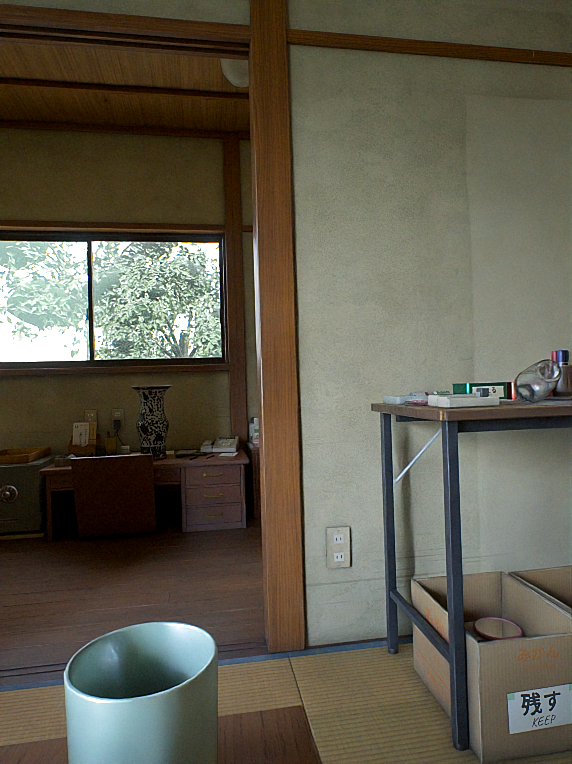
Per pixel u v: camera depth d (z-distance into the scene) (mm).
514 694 1097
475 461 1693
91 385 3380
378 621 1629
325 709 1283
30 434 3313
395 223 1662
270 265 1575
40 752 308
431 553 1663
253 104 1576
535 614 1330
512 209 1731
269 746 308
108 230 3446
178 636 287
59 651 1607
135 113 3272
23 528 2861
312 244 1615
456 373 1688
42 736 1214
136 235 3516
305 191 1614
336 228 1629
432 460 1669
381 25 1665
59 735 1216
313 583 1597
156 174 3473
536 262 1743
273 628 1558
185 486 2886
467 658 1135
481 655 1089
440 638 1236
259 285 1569
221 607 1892
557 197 1760
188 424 3479
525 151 1743
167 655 288
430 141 1687
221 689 1381
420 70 1685
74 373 3328
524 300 1733
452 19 1707
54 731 1231
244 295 3557
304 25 1623
